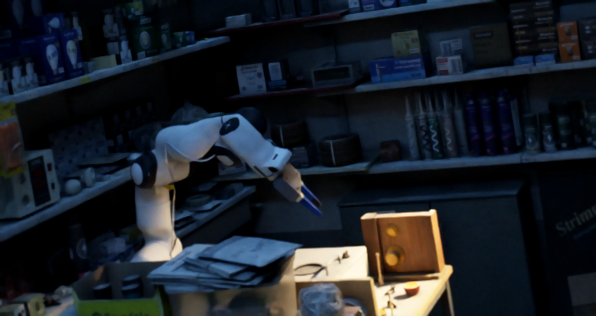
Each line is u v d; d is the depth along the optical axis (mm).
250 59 5172
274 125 4845
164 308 2497
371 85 4605
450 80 4455
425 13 4778
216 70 4943
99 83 4158
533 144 4363
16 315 3239
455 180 4811
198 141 2910
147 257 3052
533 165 4558
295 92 4705
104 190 3749
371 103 4936
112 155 4079
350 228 4700
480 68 4540
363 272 3246
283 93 4730
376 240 3321
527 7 4376
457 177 4805
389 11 4532
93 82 4169
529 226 4525
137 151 4415
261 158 2684
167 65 4975
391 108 4898
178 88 5065
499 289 4449
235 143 2668
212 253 2418
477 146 4494
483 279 4473
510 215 4392
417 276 3257
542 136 4374
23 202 3388
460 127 4622
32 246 3891
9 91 3402
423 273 3271
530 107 4631
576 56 4244
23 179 3393
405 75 4557
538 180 4634
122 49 4030
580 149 4318
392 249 3308
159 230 3115
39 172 3457
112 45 4029
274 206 5211
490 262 4451
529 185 4673
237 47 5194
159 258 3080
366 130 4963
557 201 4496
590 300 4068
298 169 4795
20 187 3359
